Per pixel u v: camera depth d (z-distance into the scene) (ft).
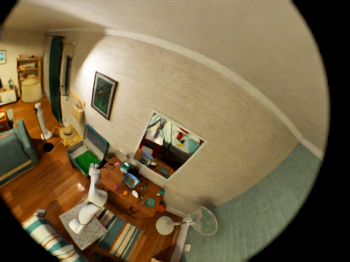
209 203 3.239
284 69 0.471
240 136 2.137
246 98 1.861
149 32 1.908
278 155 1.644
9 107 3.950
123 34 2.495
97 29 2.724
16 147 1.967
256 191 1.917
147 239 2.838
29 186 2.107
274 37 0.317
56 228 1.498
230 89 1.983
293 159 1.181
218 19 0.583
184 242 2.547
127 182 3.555
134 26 1.765
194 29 1.002
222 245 1.248
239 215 1.806
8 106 3.902
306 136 0.828
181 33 1.320
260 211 1.244
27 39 3.895
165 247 2.541
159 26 1.370
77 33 3.373
